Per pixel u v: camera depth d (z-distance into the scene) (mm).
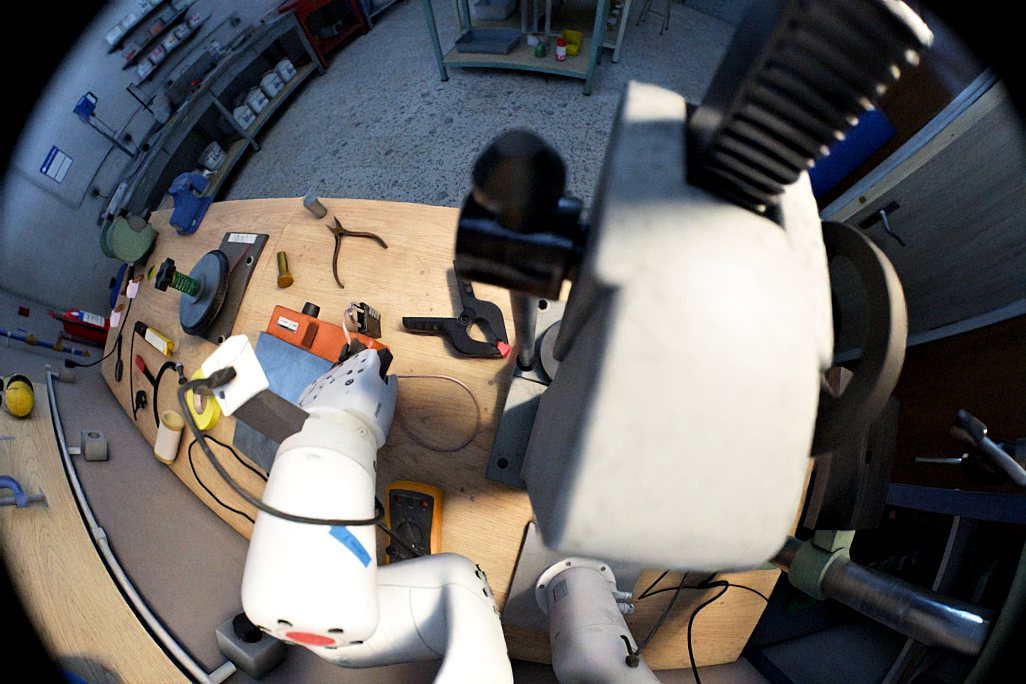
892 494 241
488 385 458
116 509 192
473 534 426
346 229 502
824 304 64
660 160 70
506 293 478
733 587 400
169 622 128
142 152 680
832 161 1155
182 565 236
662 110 74
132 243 409
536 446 194
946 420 492
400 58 1787
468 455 444
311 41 1432
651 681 155
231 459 440
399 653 126
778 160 54
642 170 70
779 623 409
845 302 848
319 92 1759
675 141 72
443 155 1555
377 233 499
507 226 93
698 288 65
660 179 69
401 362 464
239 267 487
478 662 100
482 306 448
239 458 436
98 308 831
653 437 60
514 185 70
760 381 61
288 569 91
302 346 393
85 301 677
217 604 225
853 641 288
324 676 223
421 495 400
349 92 1723
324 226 505
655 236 66
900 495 223
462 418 451
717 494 58
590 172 1524
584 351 85
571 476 61
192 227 516
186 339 479
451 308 475
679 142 72
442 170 1536
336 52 1908
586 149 1552
